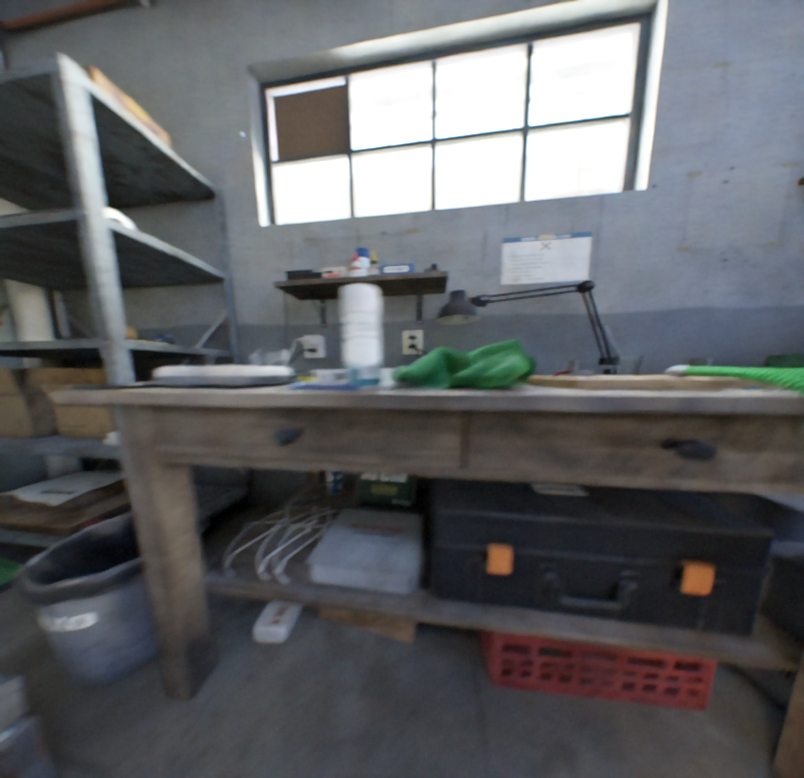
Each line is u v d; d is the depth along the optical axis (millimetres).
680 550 366
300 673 475
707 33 674
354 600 438
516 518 394
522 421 297
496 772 356
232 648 518
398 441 322
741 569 355
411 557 473
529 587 407
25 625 568
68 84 527
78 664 440
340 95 880
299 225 897
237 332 990
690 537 362
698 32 677
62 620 418
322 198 2302
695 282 758
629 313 794
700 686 414
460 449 312
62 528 747
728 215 724
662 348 795
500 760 367
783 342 749
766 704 427
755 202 711
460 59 813
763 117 683
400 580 436
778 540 515
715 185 718
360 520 593
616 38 764
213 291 980
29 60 949
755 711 418
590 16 732
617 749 377
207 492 1030
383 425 322
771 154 692
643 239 760
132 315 1046
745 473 272
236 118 875
